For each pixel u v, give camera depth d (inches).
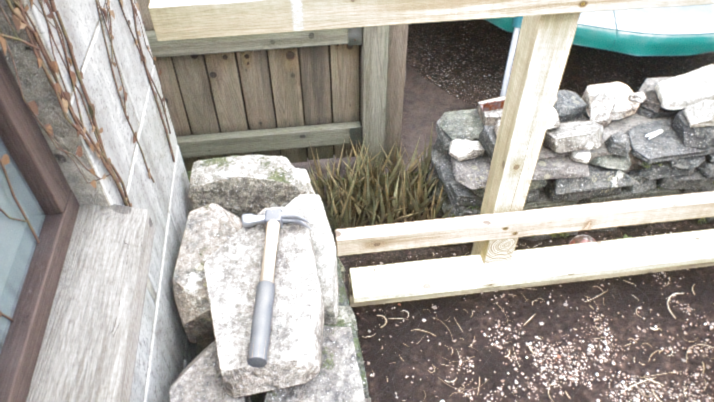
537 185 83.26
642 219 75.49
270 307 37.18
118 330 29.10
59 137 30.15
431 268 77.64
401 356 76.94
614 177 83.95
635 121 88.22
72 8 30.65
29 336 26.26
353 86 90.44
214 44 79.99
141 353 37.08
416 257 88.65
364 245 71.73
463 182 81.17
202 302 42.89
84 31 32.14
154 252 42.47
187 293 43.61
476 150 81.75
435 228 71.68
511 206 72.95
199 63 83.86
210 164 53.66
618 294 83.58
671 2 52.32
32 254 29.42
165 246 45.86
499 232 73.44
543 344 78.14
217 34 48.78
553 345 78.01
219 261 41.79
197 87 86.74
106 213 33.80
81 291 29.80
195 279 44.28
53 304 28.98
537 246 89.90
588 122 83.87
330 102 92.06
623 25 91.06
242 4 47.16
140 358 36.77
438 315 81.24
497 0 49.93
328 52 85.50
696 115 81.38
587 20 91.92
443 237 72.66
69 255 31.17
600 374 75.04
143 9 77.11
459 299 83.25
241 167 53.64
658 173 85.14
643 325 80.11
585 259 78.65
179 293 44.01
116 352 28.28
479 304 82.58
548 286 84.67
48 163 30.08
